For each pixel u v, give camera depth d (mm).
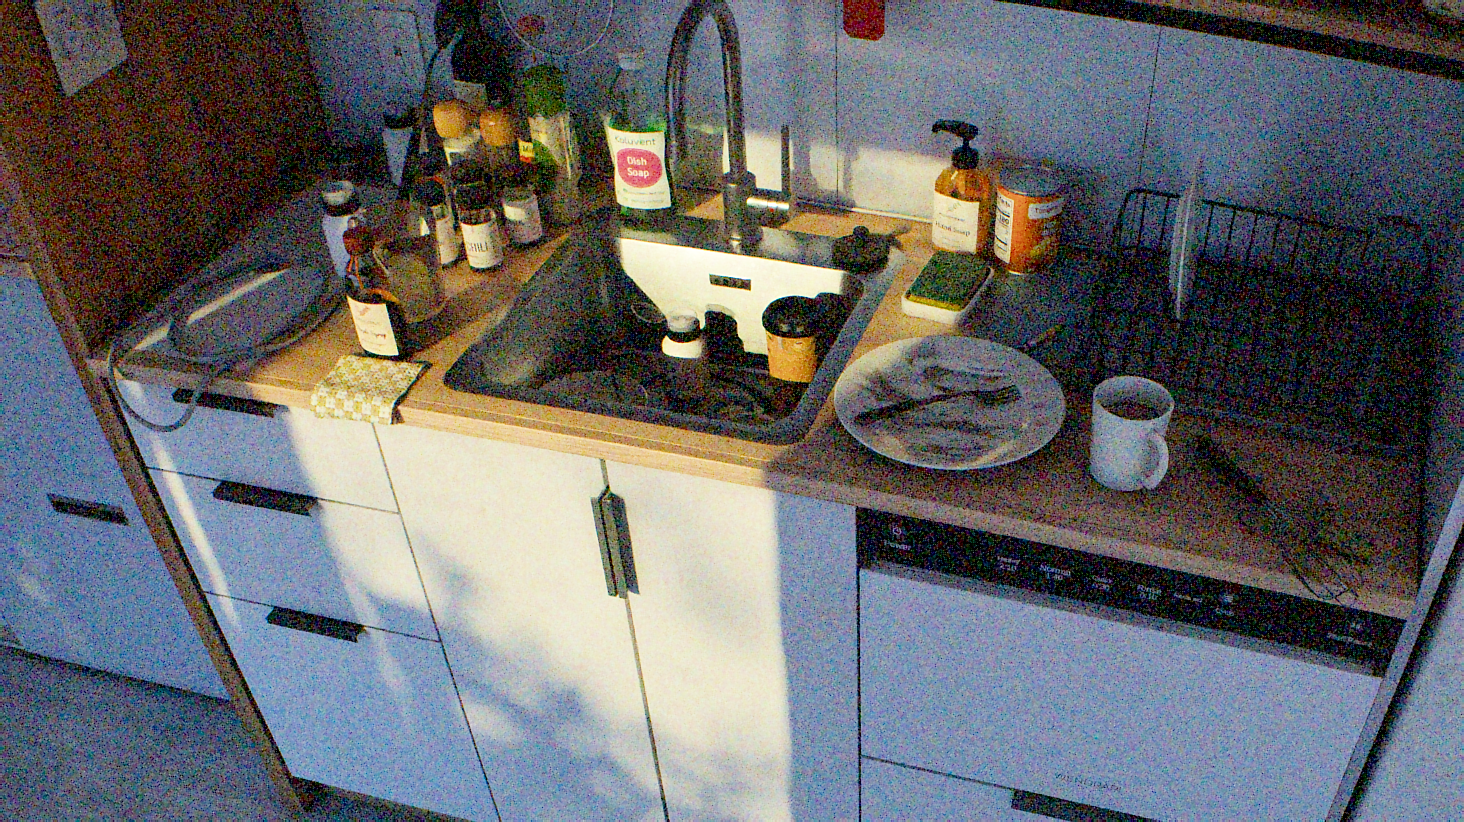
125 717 2409
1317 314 1710
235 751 2371
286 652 1946
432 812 2278
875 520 1489
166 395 1594
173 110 1587
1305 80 1547
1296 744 1591
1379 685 1490
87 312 1546
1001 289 1705
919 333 1635
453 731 1992
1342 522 1449
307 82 1823
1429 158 1579
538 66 1635
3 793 2283
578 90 1774
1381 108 1549
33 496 2113
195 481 1705
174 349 1558
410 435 1554
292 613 1865
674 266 1767
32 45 1342
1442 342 1563
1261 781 1653
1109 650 1551
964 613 1563
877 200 1807
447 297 1652
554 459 1531
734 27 1534
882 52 1645
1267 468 1501
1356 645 1455
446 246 1670
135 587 2236
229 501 1686
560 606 1722
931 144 1727
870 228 1794
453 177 1659
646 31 1689
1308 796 1653
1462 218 1583
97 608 2313
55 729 2383
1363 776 1684
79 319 1536
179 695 2449
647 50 1709
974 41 1608
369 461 1602
